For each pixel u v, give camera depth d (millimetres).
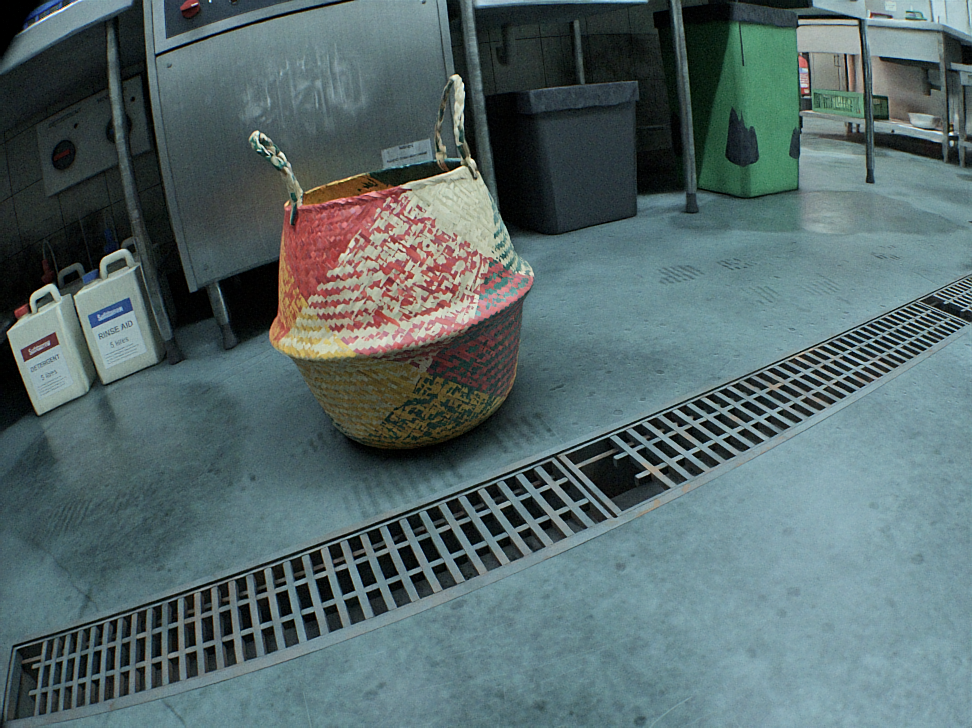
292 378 998
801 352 883
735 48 1575
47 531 637
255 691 434
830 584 487
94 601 518
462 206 645
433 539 611
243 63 921
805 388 800
